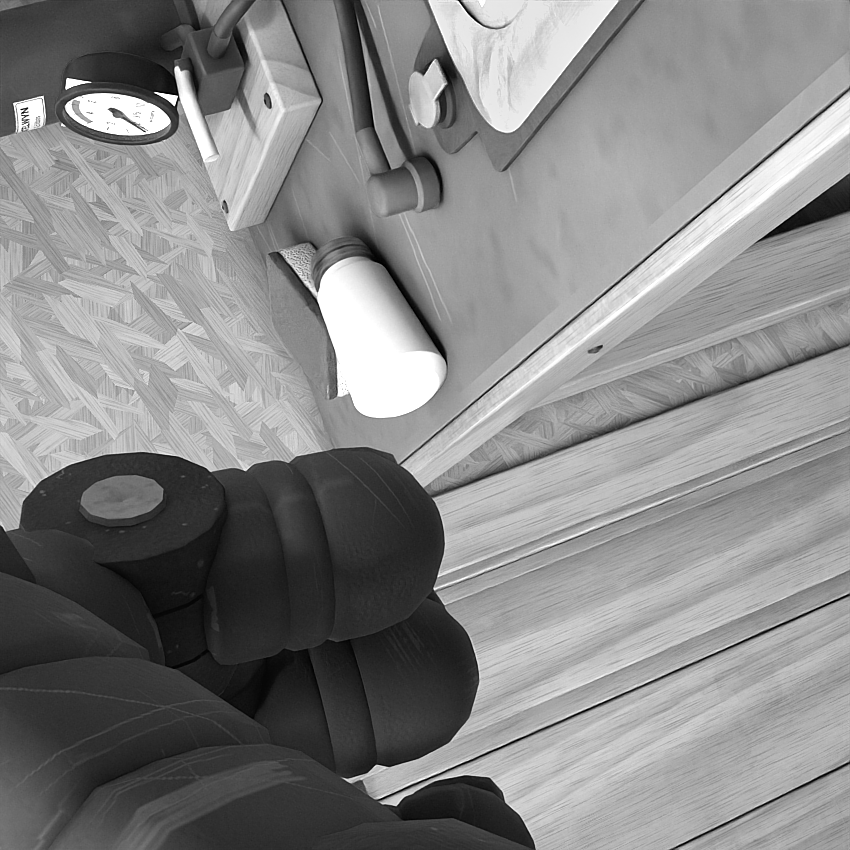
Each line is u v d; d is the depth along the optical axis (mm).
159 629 100
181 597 100
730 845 1190
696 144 552
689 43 536
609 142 609
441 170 769
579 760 1174
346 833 52
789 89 493
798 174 507
